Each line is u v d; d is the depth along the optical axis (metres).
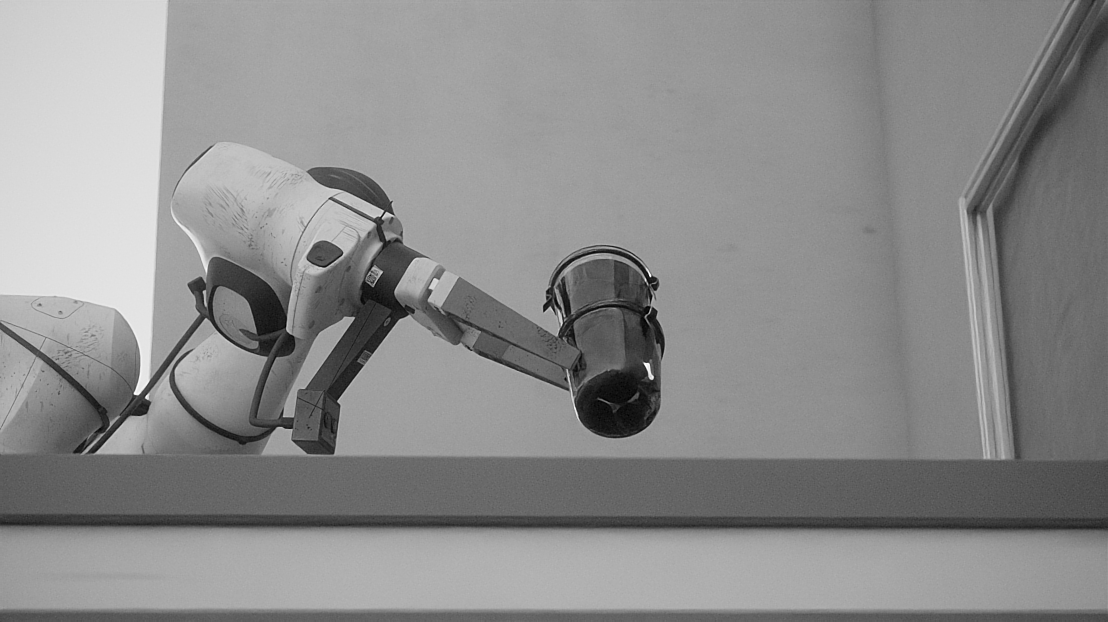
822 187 4.043
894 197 3.994
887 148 4.051
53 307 1.959
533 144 4.028
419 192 3.976
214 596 1.157
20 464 1.165
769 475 1.193
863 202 4.038
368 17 4.096
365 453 3.790
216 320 1.977
